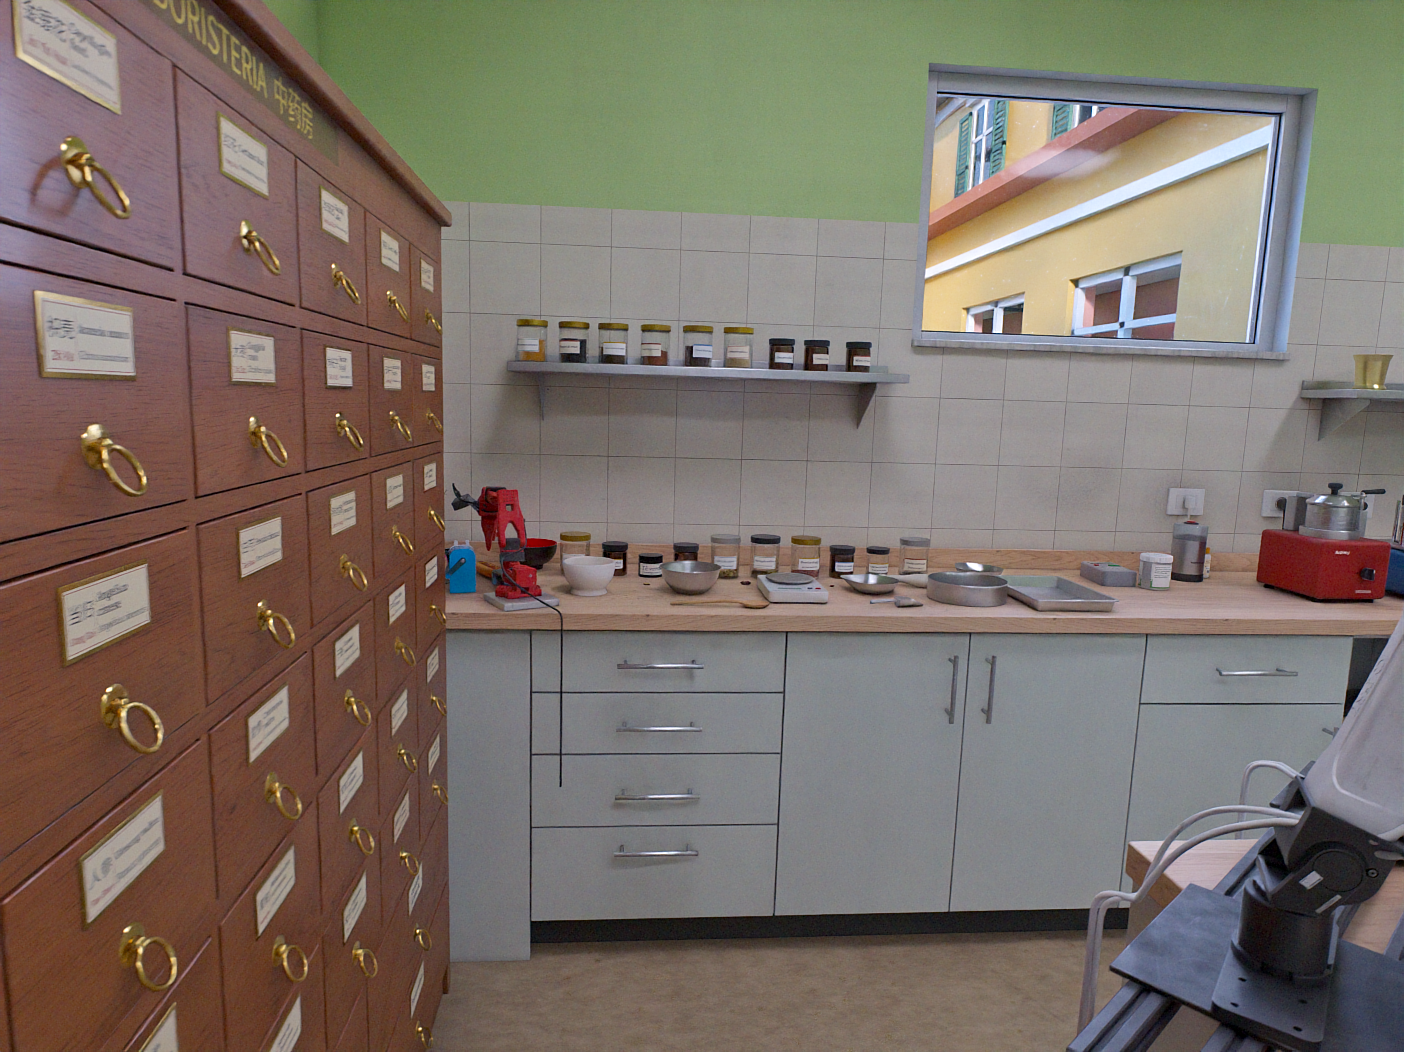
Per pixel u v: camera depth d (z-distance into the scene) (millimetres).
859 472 2714
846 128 2560
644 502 2672
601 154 2515
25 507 550
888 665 2145
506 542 2150
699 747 2135
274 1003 980
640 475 2659
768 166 2558
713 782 2152
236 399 853
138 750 641
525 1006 2017
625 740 2117
